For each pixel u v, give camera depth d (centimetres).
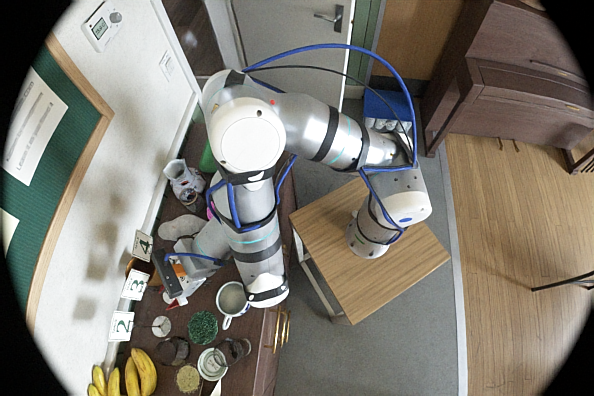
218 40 184.3
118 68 72.2
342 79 162.2
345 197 100.9
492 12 123.1
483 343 154.0
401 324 161.3
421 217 57.5
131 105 80.4
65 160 57.2
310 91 186.3
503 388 141.6
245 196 39.8
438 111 195.6
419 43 188.7
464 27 150.2
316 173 207.5
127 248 84.8
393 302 167.0
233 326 83.5
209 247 61.1
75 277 63.5
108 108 68.2
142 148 88.6
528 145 215.6
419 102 236.3
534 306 161.2
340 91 171.3
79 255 64.8
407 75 216.7
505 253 177.4
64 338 58.4
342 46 42.1
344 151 48.5
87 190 66.5
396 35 185.7
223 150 32.6
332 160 49.6
